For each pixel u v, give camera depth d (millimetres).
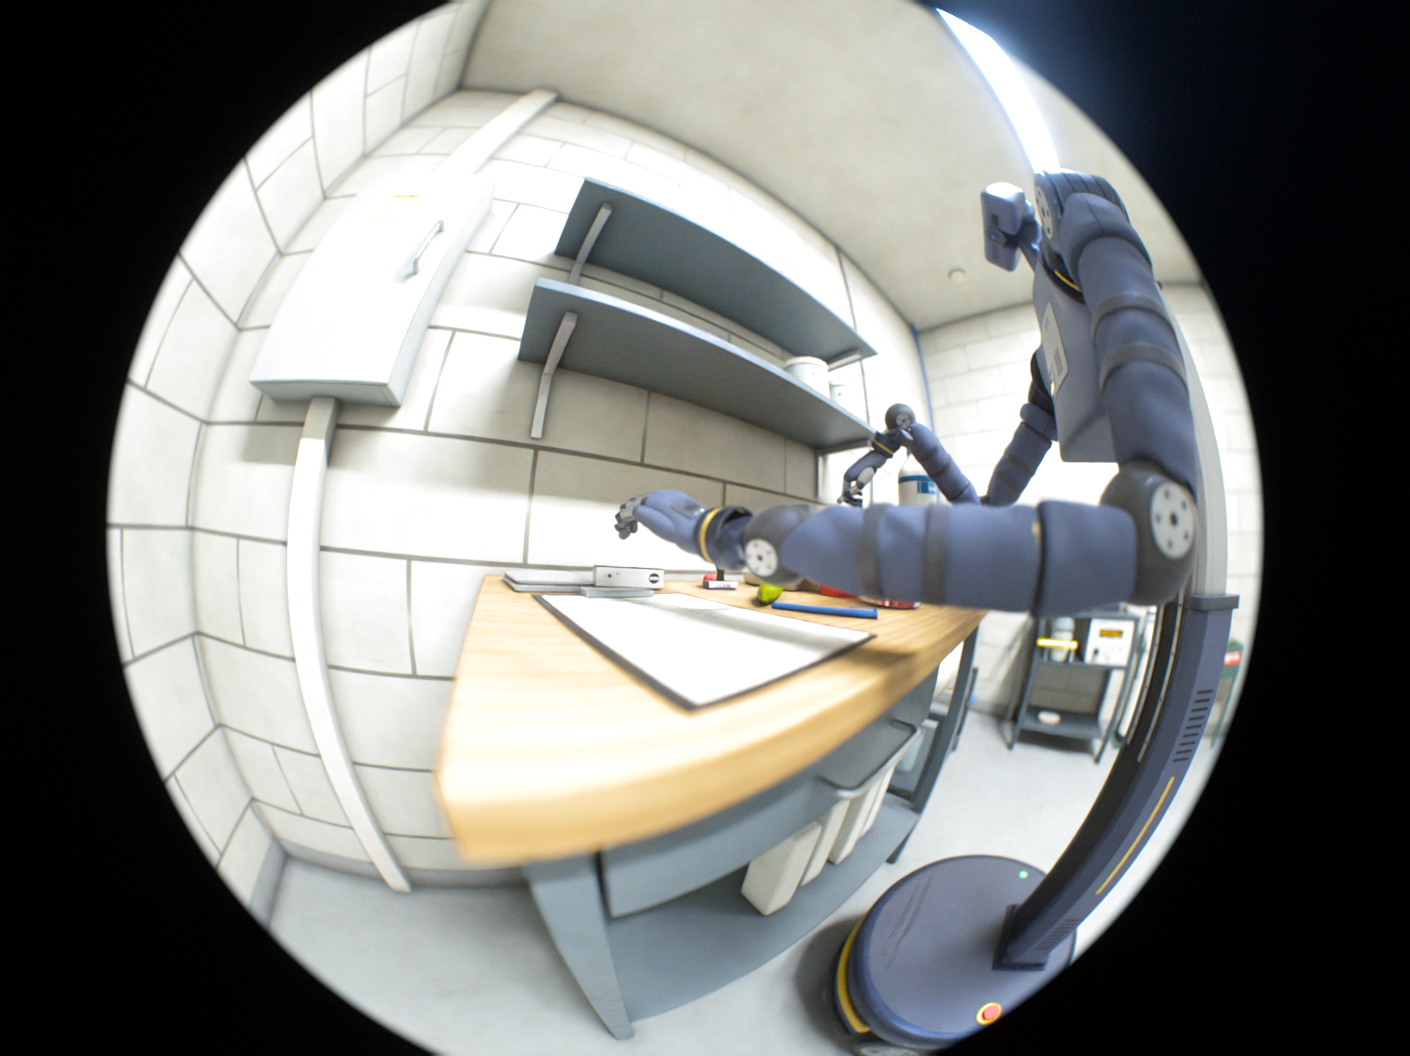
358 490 396
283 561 295
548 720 114
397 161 250
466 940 213
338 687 344
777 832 174
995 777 732
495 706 115
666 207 457
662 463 725
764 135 679
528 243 531
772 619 343
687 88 457
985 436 1492
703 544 324
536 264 549
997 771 763
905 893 283
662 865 124
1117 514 71
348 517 385
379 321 313
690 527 344
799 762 132
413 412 449
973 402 1543
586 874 101
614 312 427
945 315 1545
